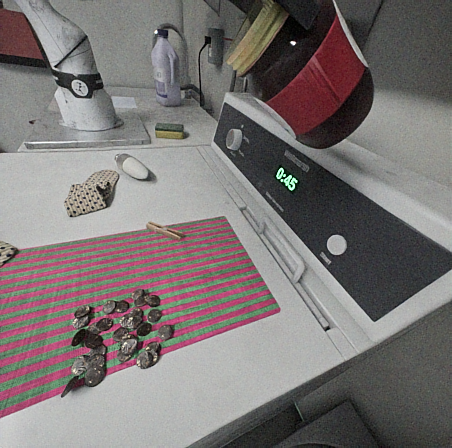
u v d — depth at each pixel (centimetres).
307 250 37.4
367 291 28.3
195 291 30.8
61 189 45.9
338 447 52.2
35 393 21.0
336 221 32.2
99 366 22.4
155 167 57.6
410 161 39.8
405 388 48.8
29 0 49.9
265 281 33.6
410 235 24.4
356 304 30.0
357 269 29.4
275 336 27.3
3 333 24.5
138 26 140.4
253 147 50.7
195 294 30.5
